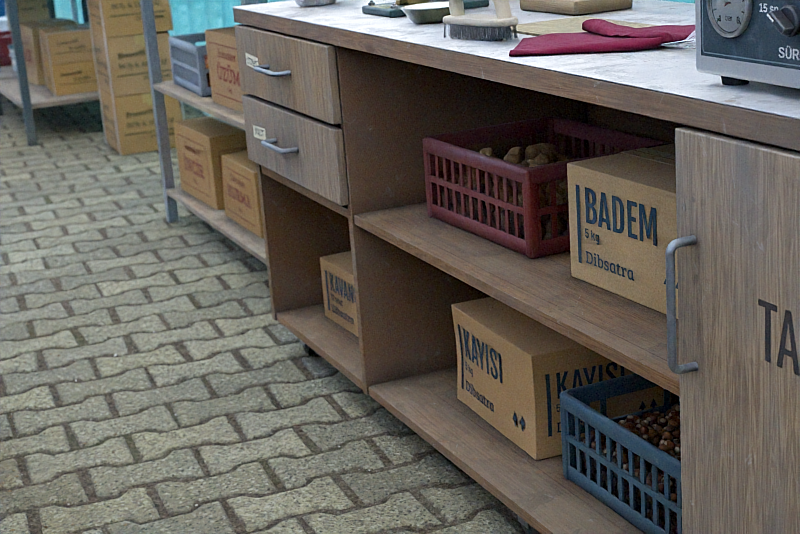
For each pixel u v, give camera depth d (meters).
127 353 3.515
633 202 2.049
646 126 2.736
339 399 3.092
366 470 2.720
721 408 1.649
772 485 1.581
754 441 1.598
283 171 3.067
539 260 2.356
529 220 2.343
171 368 3.373
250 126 3.239
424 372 2.923
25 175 5.868
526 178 2.324
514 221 2.395
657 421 2.377
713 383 1.655
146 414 3.091
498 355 2.527
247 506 2.597
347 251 3.449
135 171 5.772
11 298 4.073
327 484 2.664
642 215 2.038
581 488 2.336
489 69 2.062
